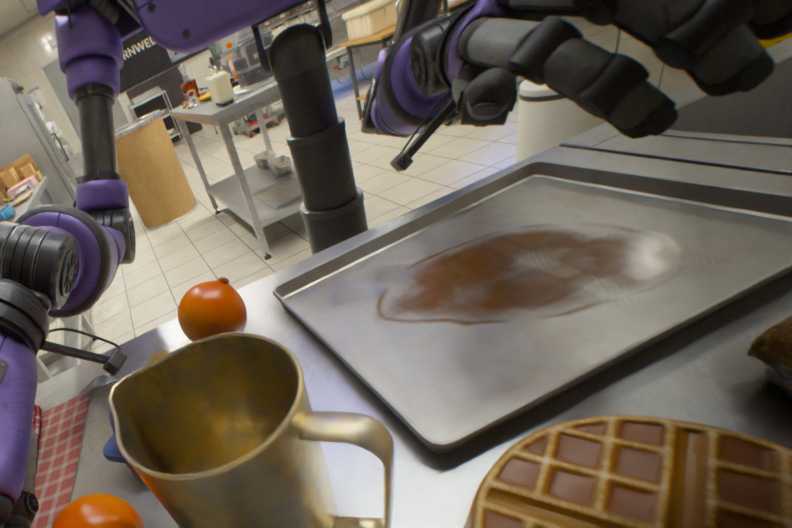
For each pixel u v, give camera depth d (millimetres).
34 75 6261
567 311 313
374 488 290
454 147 2577
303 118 797
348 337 411
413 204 2262
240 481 181
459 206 482
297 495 203
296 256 2387
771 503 154
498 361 312
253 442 308
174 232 3561
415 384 334
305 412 193
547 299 331
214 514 198
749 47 165
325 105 776
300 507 210
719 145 368
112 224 800
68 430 506
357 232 923
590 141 475
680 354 249
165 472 283
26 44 5992
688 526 165
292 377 227
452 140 2669
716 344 242
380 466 300
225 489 184
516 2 243
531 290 346
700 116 450
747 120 458
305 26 704
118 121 6844
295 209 2337
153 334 588
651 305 281
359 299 447
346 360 366
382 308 420
